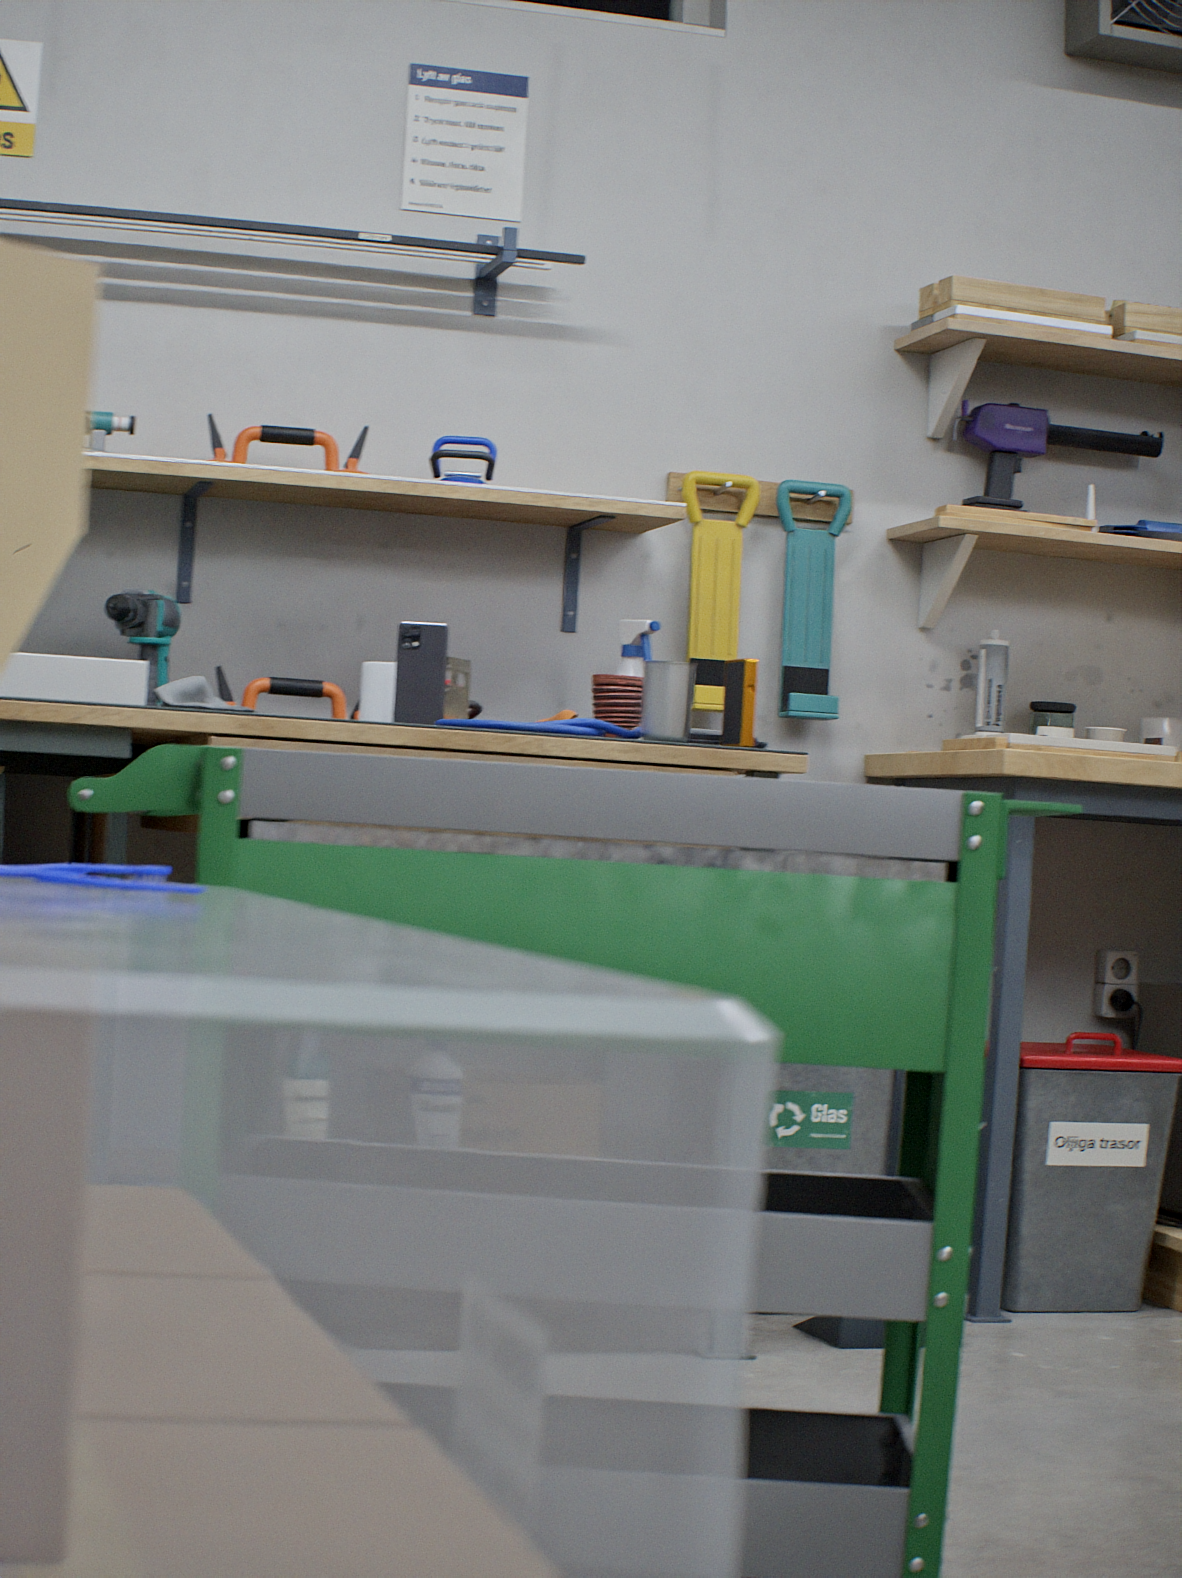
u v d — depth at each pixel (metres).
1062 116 4.796
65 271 1.041
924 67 4.743
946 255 4.755
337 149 4.543
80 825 4.212
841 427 4.721
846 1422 2.686
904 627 4.749
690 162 4.661
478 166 4.586
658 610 4.662
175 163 4.491
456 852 2.384
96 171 4.466
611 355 4.639
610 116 4.633
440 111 4.572
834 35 4.710
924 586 4.731
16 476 1.028
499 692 4.612
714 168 4.670
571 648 4.634
